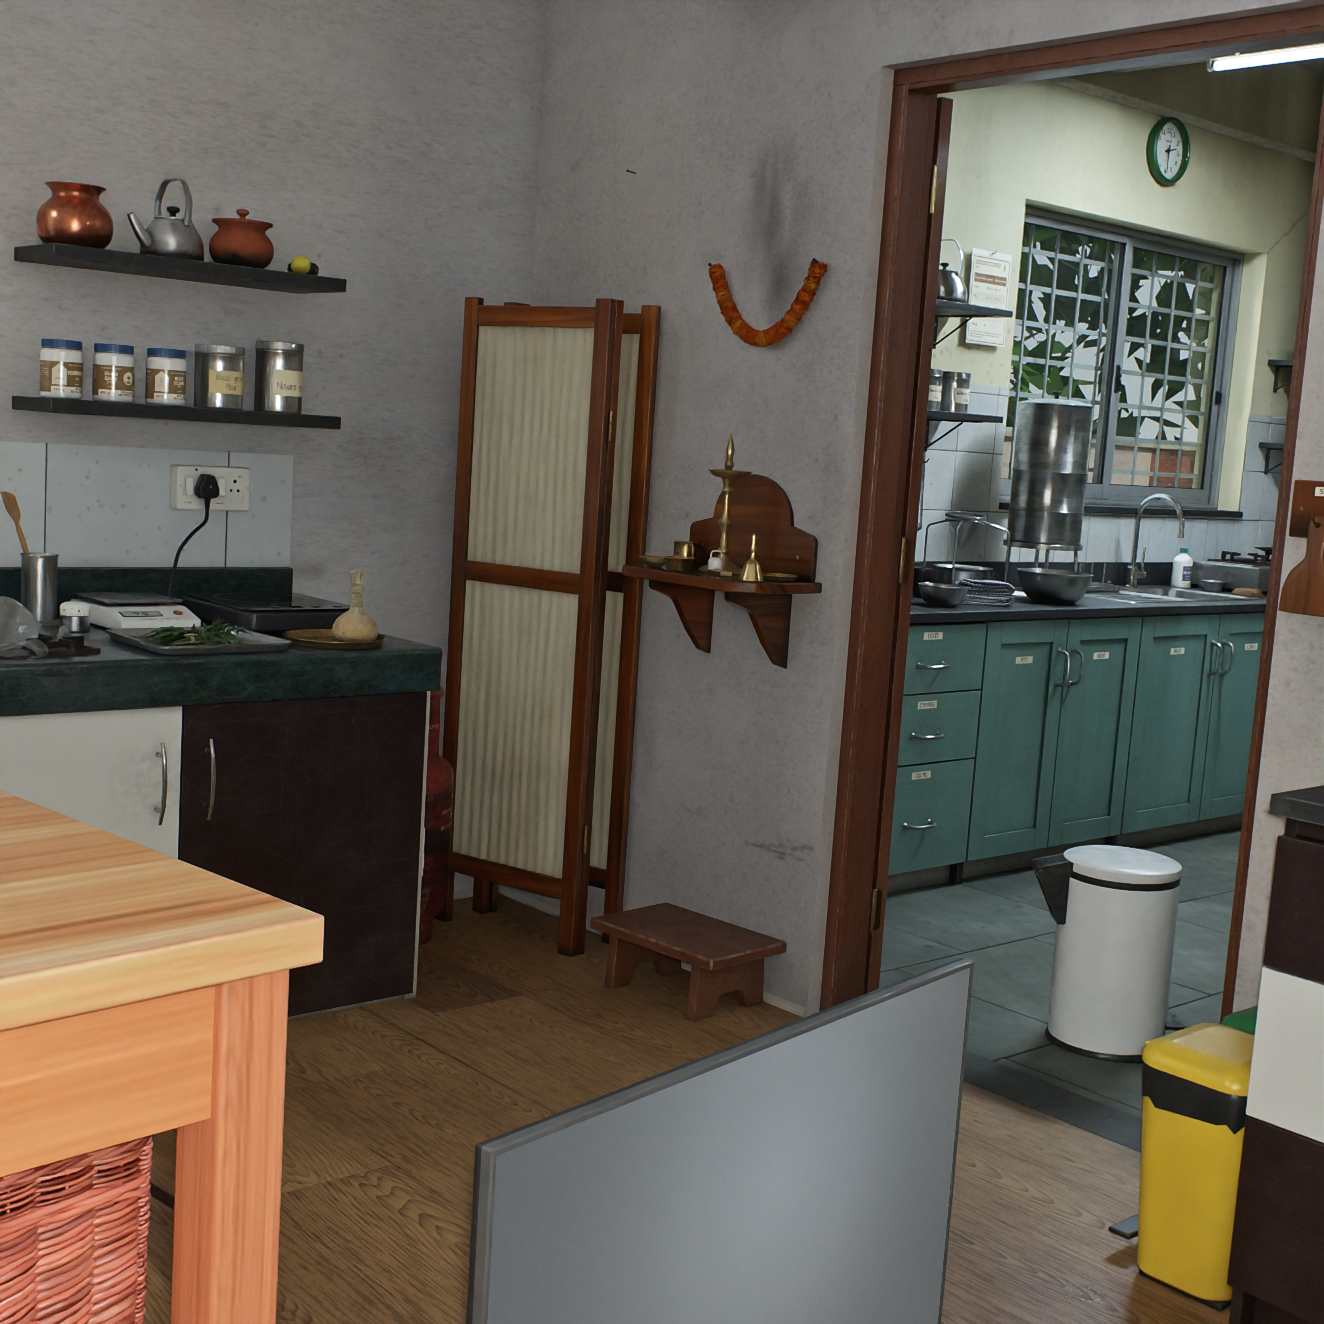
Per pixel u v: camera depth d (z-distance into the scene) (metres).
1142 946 3.797
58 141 3.788
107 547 3.988
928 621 4.992
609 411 4.166
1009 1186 3.130
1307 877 2.482
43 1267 1.357
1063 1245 2.908
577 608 4.248
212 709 3.486
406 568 4.533
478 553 4.414
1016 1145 3.319
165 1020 1.341
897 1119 2.284
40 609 3.769
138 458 4.007
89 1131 1.306
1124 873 3.776
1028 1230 2.956
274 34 4.083
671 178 4.229
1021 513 5.869
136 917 1.365
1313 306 2.997
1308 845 2.479
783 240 3.951
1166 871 3.803
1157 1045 2.761
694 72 4.153
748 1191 2.026
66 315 3.853
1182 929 4.963
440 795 4.279
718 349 4.126
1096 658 5.609
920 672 5.026
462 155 4.468
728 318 4.037
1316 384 2.998
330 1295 2.585
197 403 3.948
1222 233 6.800
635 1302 1.880
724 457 4.124
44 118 3.761
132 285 3.942
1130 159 6.341
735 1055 1.964
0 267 3.744
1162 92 6.412
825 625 3.897
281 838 3.632
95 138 3.840
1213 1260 2.704
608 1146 1.806
